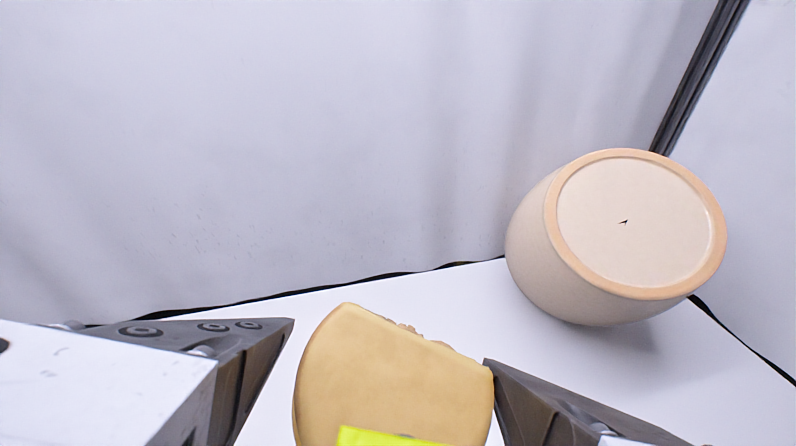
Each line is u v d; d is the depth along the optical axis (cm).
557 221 32.9
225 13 29.8
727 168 41.4
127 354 5.6
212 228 42.8
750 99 38.2
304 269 50.5
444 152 43.1
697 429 34.4
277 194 41.9
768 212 39.0
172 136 35.2
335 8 31.7
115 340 6.3
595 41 38.7
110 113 32.4
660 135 47.3
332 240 47.8
